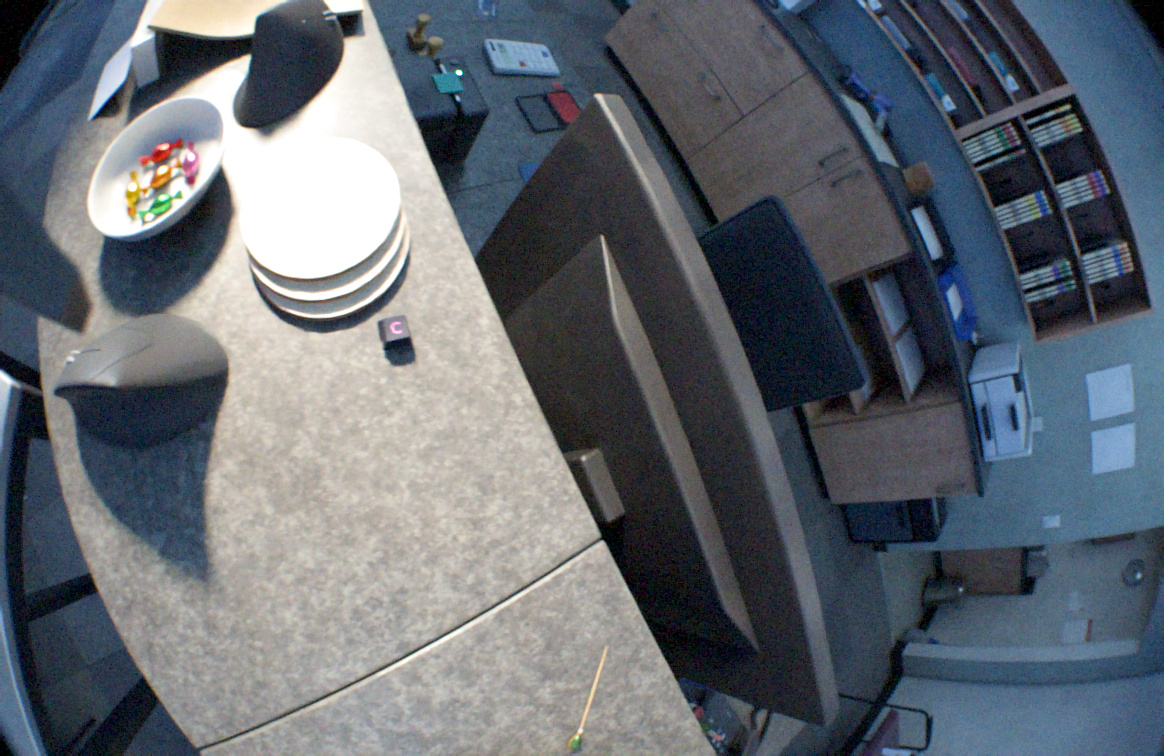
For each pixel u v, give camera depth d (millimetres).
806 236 1605
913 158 1383
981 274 1353
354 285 227
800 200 1550
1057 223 929
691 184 1993
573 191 310
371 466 230
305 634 193
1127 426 844
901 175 1345
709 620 338
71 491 123
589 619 276
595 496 363
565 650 264
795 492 1999
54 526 560
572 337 345
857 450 1791
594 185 291
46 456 578
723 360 263
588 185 295
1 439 73
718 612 314
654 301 289
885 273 1618
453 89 498
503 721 236
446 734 217
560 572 273
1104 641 1050
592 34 1917
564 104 744
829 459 1935
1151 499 711
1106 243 681
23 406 98
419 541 236
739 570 310
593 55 1879
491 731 230
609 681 274
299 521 205
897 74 1218
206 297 190
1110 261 647
